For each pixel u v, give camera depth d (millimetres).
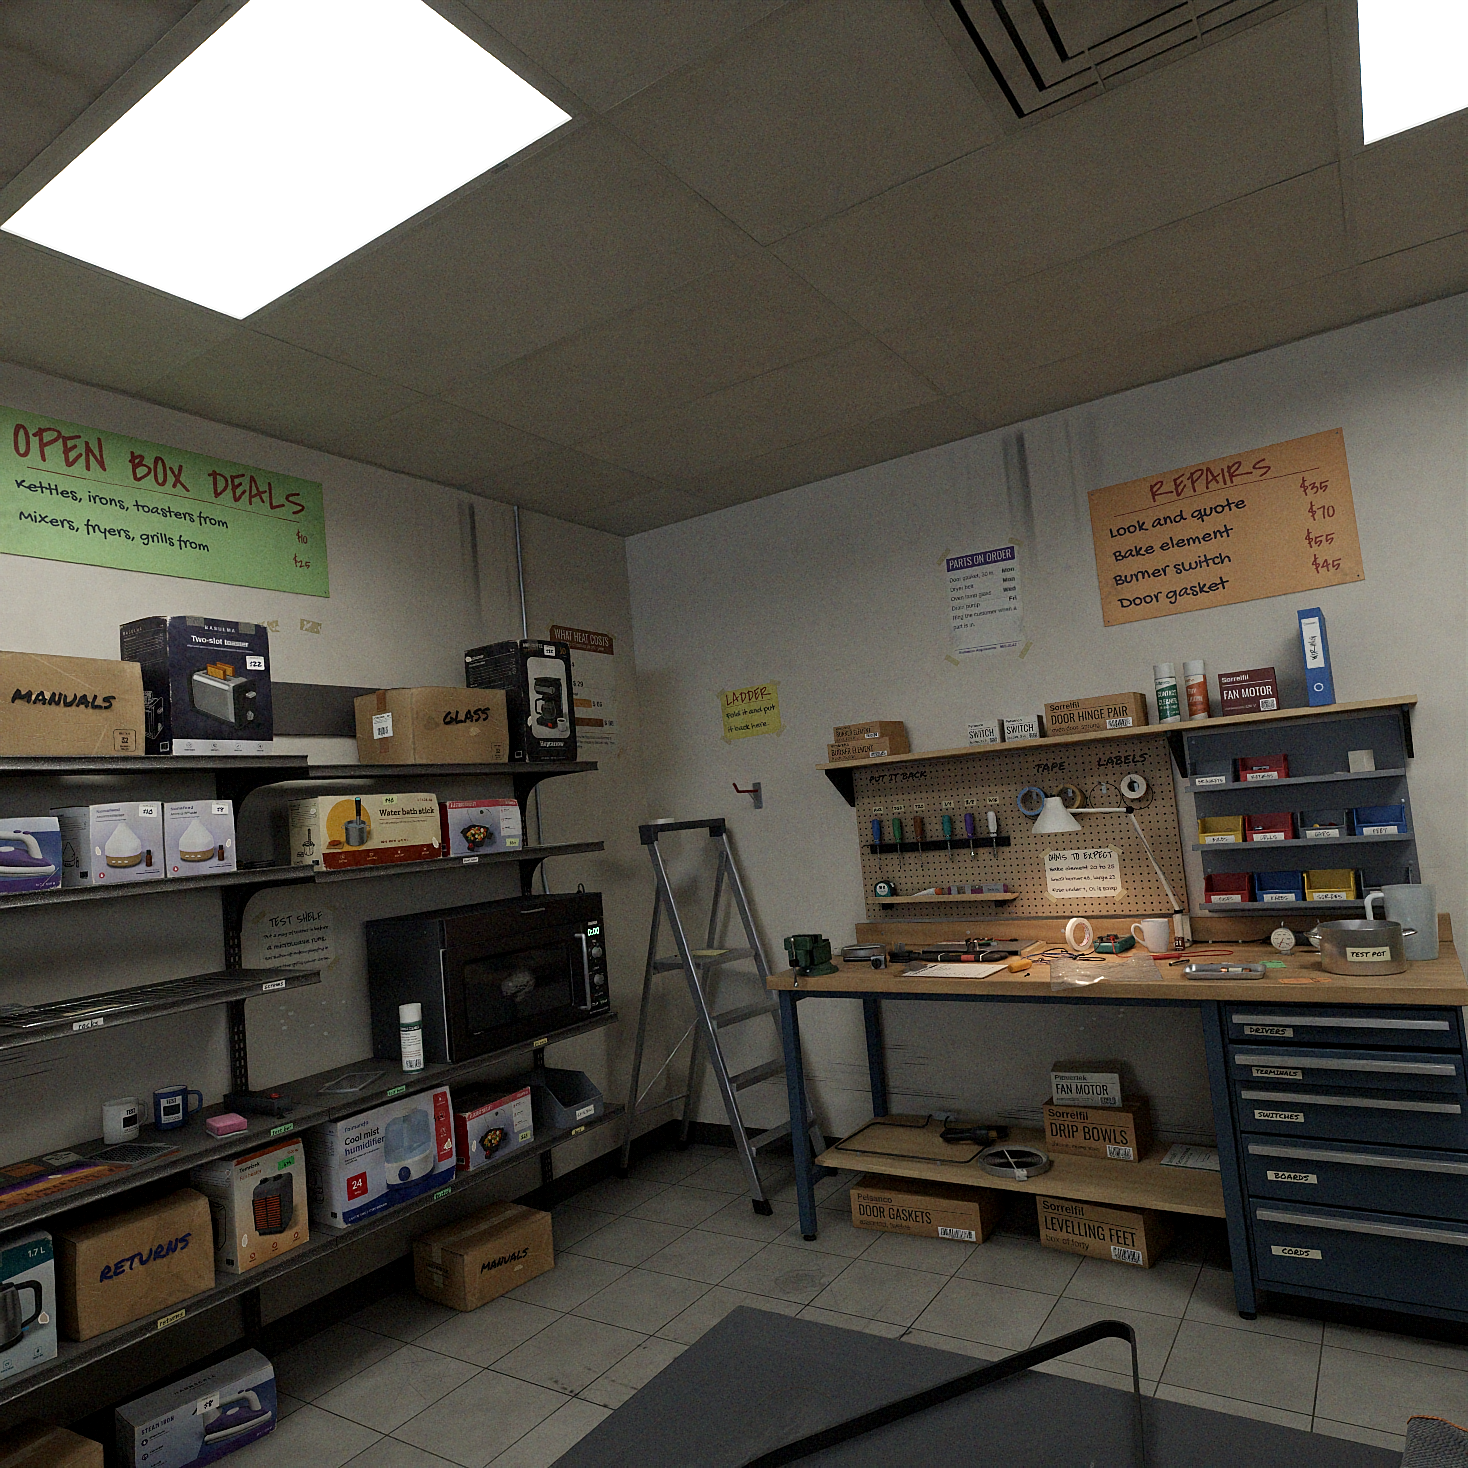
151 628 2579
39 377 2750
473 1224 3400
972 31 1972
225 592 3125
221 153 1981
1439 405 3082
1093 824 3609
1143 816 3517
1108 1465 722
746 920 4297
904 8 1764
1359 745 3175
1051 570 3725
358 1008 3346
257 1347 2936
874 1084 3995
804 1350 912
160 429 3013
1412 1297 2507
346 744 3424
